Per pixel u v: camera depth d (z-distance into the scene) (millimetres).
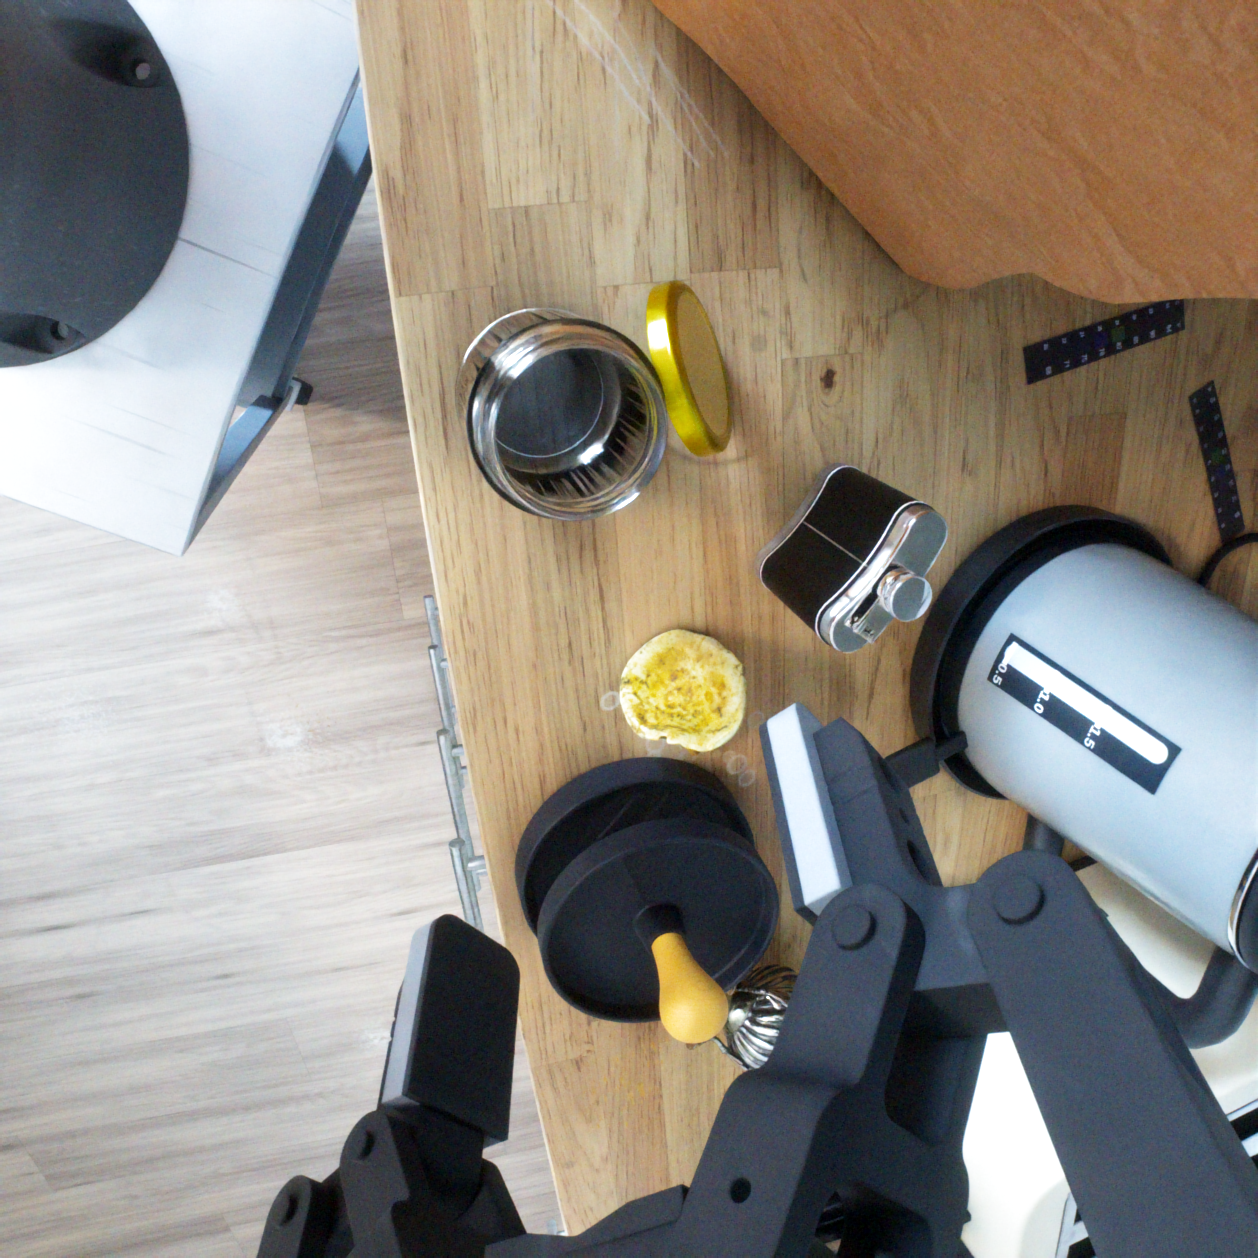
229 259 488
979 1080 464
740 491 420
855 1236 94
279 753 1381
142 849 1386
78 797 1322
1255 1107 436
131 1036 1530
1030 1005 76
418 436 374
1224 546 511
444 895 1568
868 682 484
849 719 491
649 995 463
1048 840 479
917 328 409
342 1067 1680
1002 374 430
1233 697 334
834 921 96
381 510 1272
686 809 472
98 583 1205
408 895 1549
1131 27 176
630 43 330
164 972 1491
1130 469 473
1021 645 423
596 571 418
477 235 347
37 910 1381
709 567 432
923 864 113
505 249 352
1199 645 360
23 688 1233
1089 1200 62
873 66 256
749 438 411
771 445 415
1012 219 275
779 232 376
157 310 489
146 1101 1600
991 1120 445
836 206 377
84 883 1383
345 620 1323
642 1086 573
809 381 407
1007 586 447
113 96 387
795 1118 79
